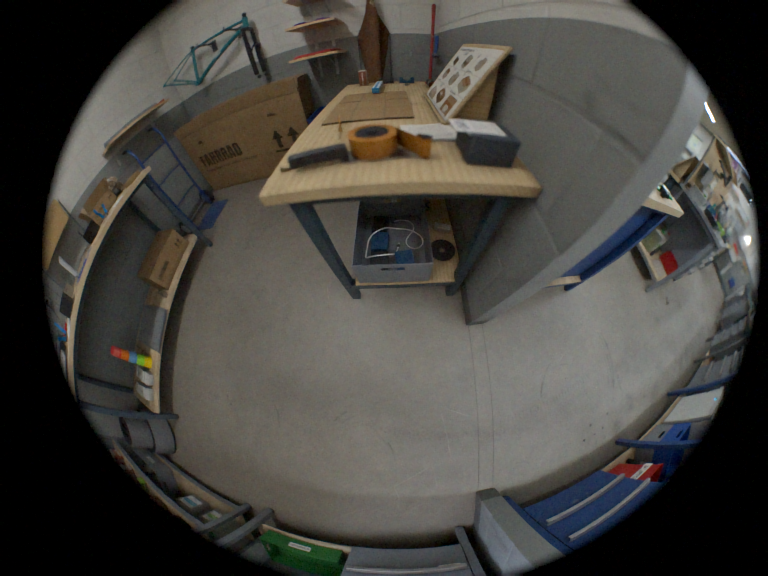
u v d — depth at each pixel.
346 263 1.191
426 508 0.442
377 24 0.733
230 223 1.419
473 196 0.440
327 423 0.724
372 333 0.975
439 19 0.654
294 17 0.593
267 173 1.688
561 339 0.901
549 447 0.570
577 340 0.884
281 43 0.788
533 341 0.914
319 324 0.996
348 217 1.386
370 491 0.514
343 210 1.424
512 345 0.914
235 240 1.314
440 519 0.383
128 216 0.671
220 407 0.682
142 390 0.412
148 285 0.907
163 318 0.761
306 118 1.270
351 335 0.969
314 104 1.397
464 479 0.541
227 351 0.877
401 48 1.000
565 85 0.206
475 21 0.359
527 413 0.710
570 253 0.337
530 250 0.451
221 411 0.669
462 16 0.412
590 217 0.253
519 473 0.512
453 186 0.379
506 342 0.925
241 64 0.833
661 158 0.105
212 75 0.794
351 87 0.927
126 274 0.671
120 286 0.596
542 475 0.468
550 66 0.213
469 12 0.350
